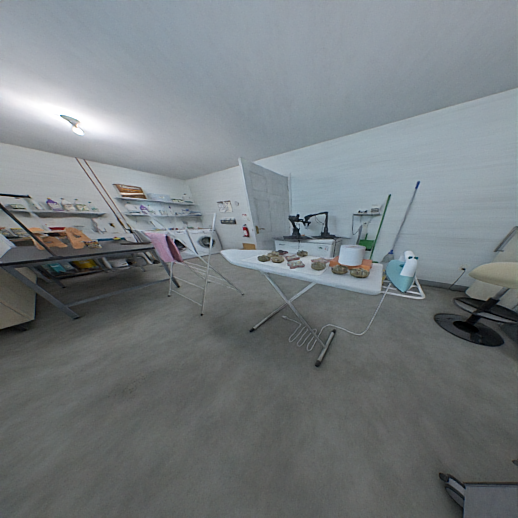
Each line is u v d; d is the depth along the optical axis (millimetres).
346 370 876
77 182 2366
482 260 1648
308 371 870
